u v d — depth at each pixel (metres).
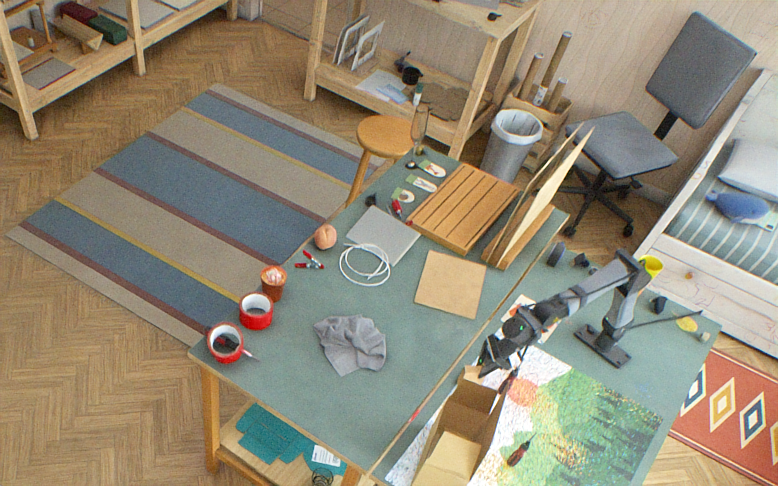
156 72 4.056
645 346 1.976
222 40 4.289
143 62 3.983
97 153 3.603
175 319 2.969
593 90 3.396
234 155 3.630
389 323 1.986
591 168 3.662
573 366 1.923
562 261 2.163
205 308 3.011
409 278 2.092
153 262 3.157
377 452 1.738
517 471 1.722
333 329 1.952
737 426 2.771
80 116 3.780
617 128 3.186
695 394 2.854
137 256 3.175
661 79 3.066
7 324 2.924
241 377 1.854
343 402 1.821
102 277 3.092
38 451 2.582
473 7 3.073
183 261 3.170
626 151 3.089
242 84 4.022
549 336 1.983
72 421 2.663
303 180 3.536
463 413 1.678
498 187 2.313
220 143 3.683
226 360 1.846
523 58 3.506
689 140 3.273
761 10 2.773
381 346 1.913
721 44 2.788
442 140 3.583
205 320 2.972
